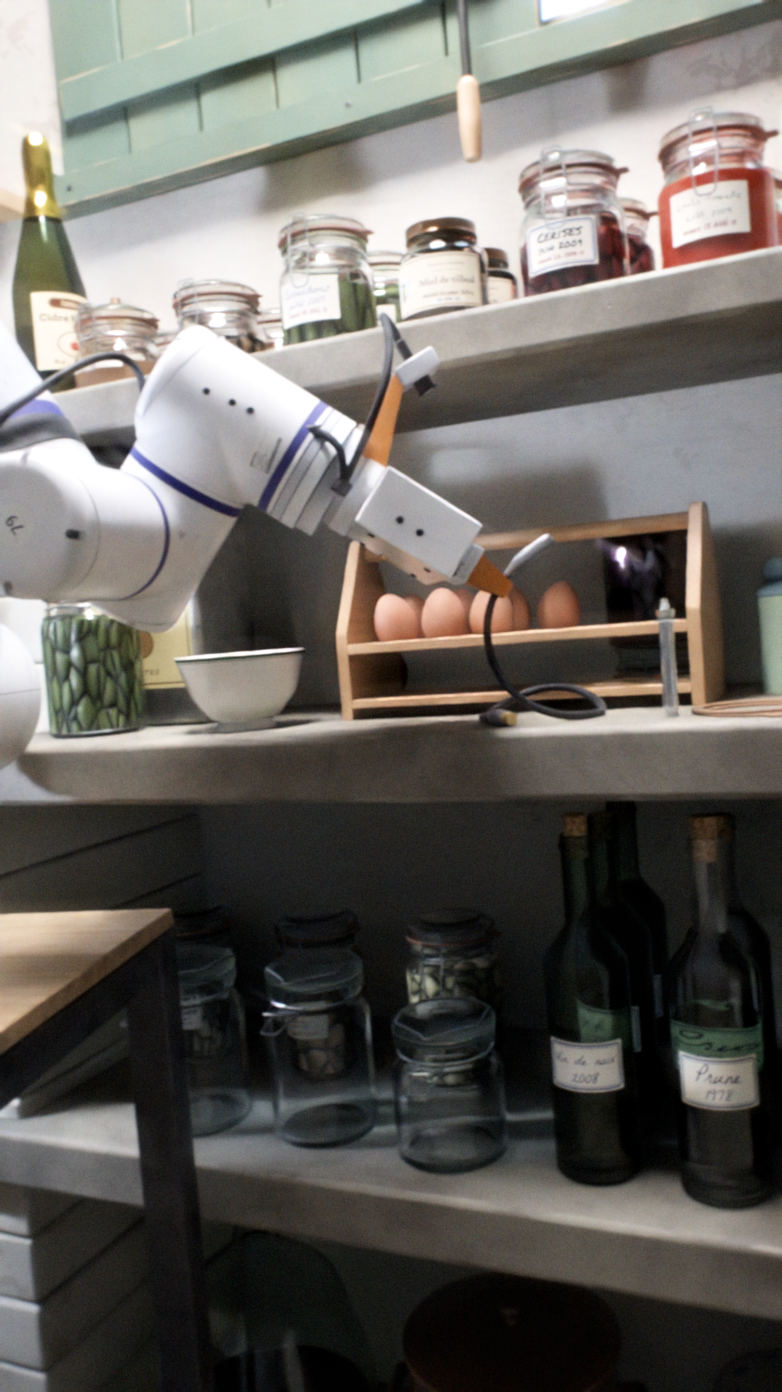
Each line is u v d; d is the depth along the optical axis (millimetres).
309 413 879
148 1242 984
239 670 1055
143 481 854
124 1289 1329
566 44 1190
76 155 1475
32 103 1543
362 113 1292
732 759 829
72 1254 1258
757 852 1226
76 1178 1126
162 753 1040
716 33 1163
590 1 1472
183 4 1390
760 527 1197
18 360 803
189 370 856
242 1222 1047
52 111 1531
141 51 1421
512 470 1305
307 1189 1014
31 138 1281
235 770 1009
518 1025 1358
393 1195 979
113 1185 1107
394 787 945
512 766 900
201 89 1390
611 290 955
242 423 862
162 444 873
